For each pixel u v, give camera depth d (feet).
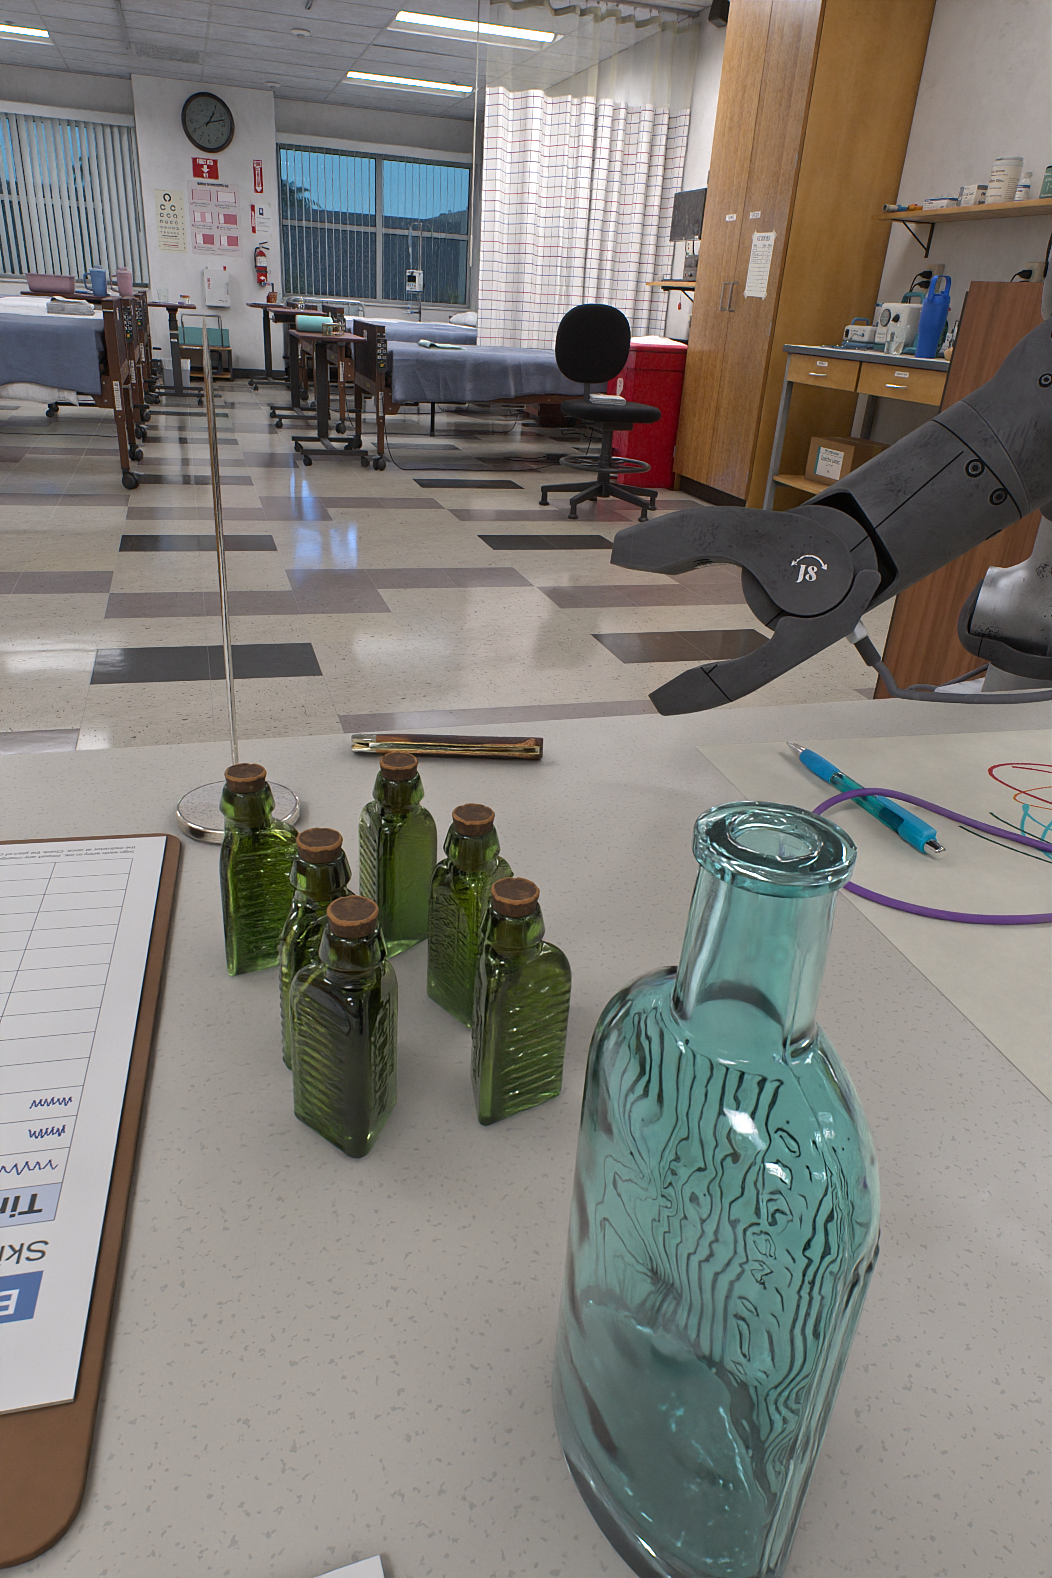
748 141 16.732
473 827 1.140
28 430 22.206
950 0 14.819
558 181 22.291
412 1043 1.206
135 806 1.701
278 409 26.784
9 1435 0.768
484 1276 0.926
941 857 1.681
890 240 16.389
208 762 1.873
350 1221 0.972
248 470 19.355
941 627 5.933
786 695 9.703
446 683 9.440
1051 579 2.642
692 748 2.071
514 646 10.569
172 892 1.452
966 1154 1.100
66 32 27.665
